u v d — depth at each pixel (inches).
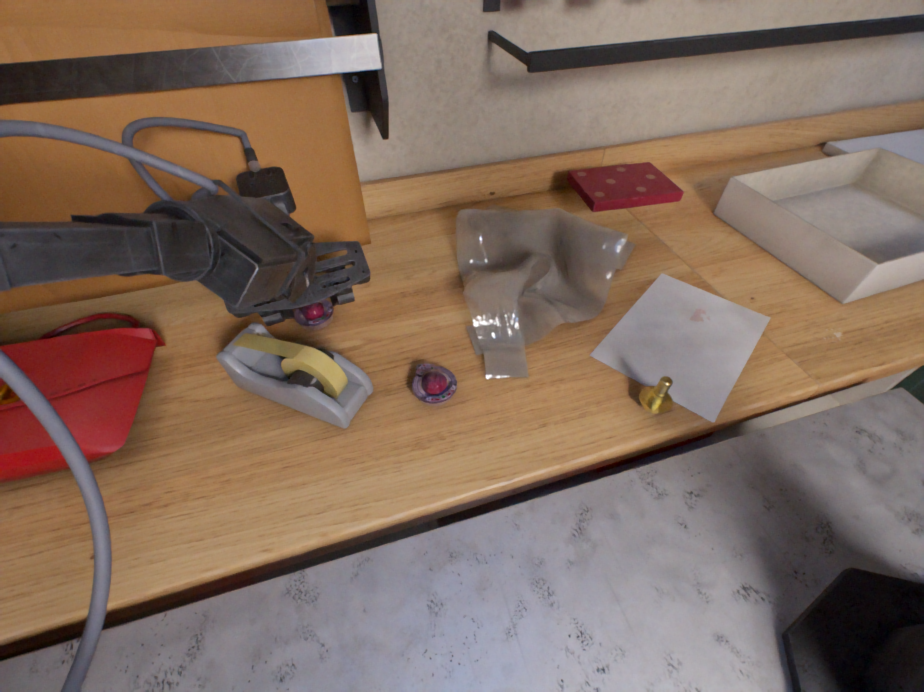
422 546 13.61
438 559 13.35
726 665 11.49
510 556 13.39
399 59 21.92
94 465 15.86
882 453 15.71
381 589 12.79
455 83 23.56
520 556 13.39
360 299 22.13
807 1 26.21
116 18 13.65
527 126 26.63
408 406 17.56
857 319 20.86
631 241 25.54
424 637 11.96
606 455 16.25
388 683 11.28
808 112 32.61
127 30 13.93
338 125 18.23
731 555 13.37
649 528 13.94
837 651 11.39
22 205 16.06
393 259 24.48
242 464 15.84
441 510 15.22
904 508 14.33
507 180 28.32
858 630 11.71
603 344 19.81
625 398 17.75
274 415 17.30
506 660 11.60
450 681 11.30
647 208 28.13
